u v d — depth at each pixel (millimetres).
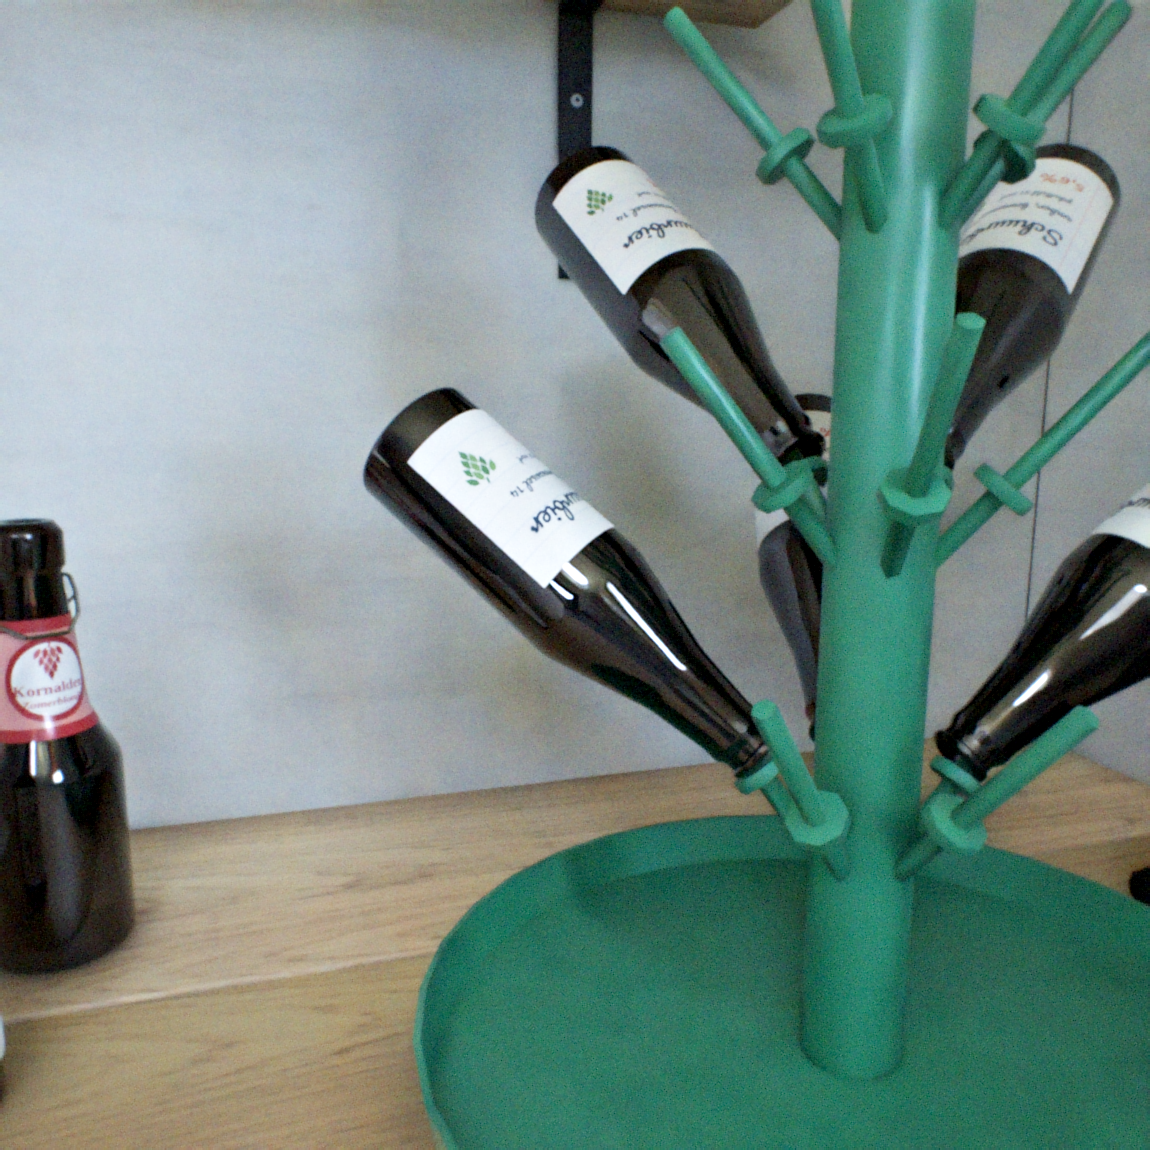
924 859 369
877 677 365
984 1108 378
